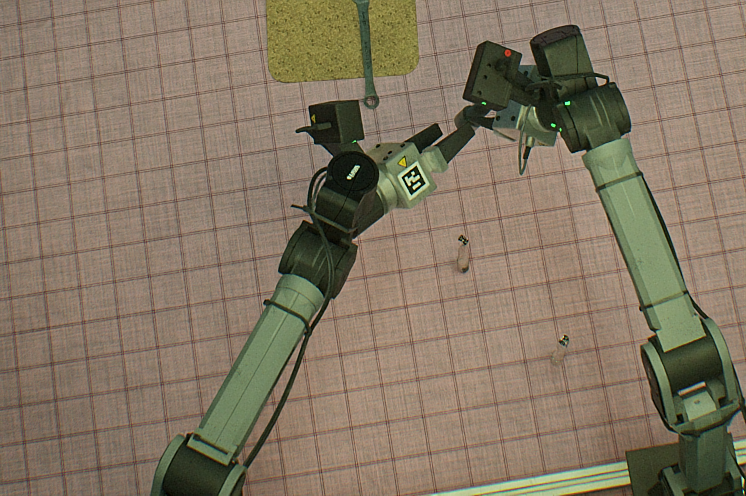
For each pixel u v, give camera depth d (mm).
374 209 2000
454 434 2235
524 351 2267
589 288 2290
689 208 2319
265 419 2251
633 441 2224
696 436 1843
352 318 2289
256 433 2245
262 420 2250
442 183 2344
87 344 2291
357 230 1991
